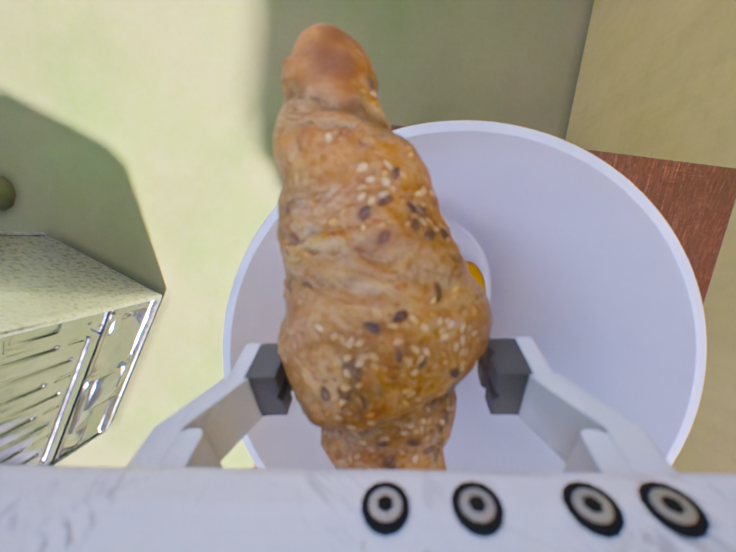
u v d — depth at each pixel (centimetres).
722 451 52.4
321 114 7.8
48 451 118.3
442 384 7.7
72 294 107.4
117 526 5.2
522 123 119.1
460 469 30.2
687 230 50.2
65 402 114.7
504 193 28.5
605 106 96.9
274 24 121.5
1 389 88.2
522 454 28.7
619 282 23.3
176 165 131.8
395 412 7.9
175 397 146.4
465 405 39.5
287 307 8.7
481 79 118.2
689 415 19.0
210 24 123.3
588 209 21.5
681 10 73.3
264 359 9.7
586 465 6.6
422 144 19.7
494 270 50.3
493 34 115.9
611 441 6.6
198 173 131.6
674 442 19.3
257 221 132.3
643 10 86.0
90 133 133.0
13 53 131.1
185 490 5.7
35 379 97.1
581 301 28.9
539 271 35.3
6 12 129.1
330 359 7.5
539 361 8.8
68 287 109.8
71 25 127.7
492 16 115.1
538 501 5.1
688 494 5.0
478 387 41.4
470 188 31.1
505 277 46.3
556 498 5.1
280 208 8.6
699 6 68.6
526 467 27.4
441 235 8.0
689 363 19.0
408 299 7.1
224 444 8.9
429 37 117.7
